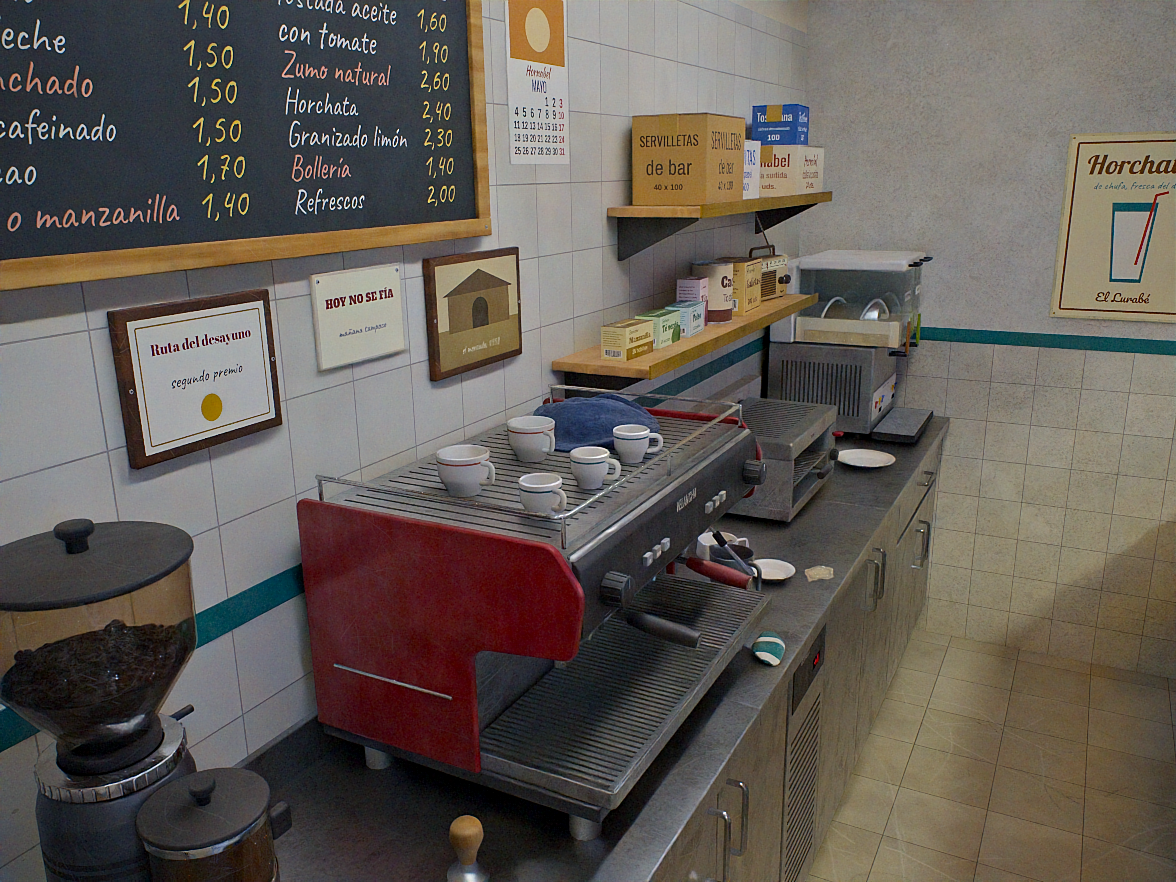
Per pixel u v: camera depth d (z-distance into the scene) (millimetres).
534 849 1358
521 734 1433
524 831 1395
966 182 3427
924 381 3662
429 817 1429
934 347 3614
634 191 2331
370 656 1432
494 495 1458
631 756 1376
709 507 1614
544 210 2034
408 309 1670
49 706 903
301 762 1539
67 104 1066
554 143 2034
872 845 2677
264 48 1299
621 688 1557
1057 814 2791
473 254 1796
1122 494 3436
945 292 3551
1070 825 2744
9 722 1108
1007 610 3729
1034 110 3273
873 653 2891
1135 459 3389
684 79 2602
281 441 1440
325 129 1416
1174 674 3503
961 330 3552
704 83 2728
